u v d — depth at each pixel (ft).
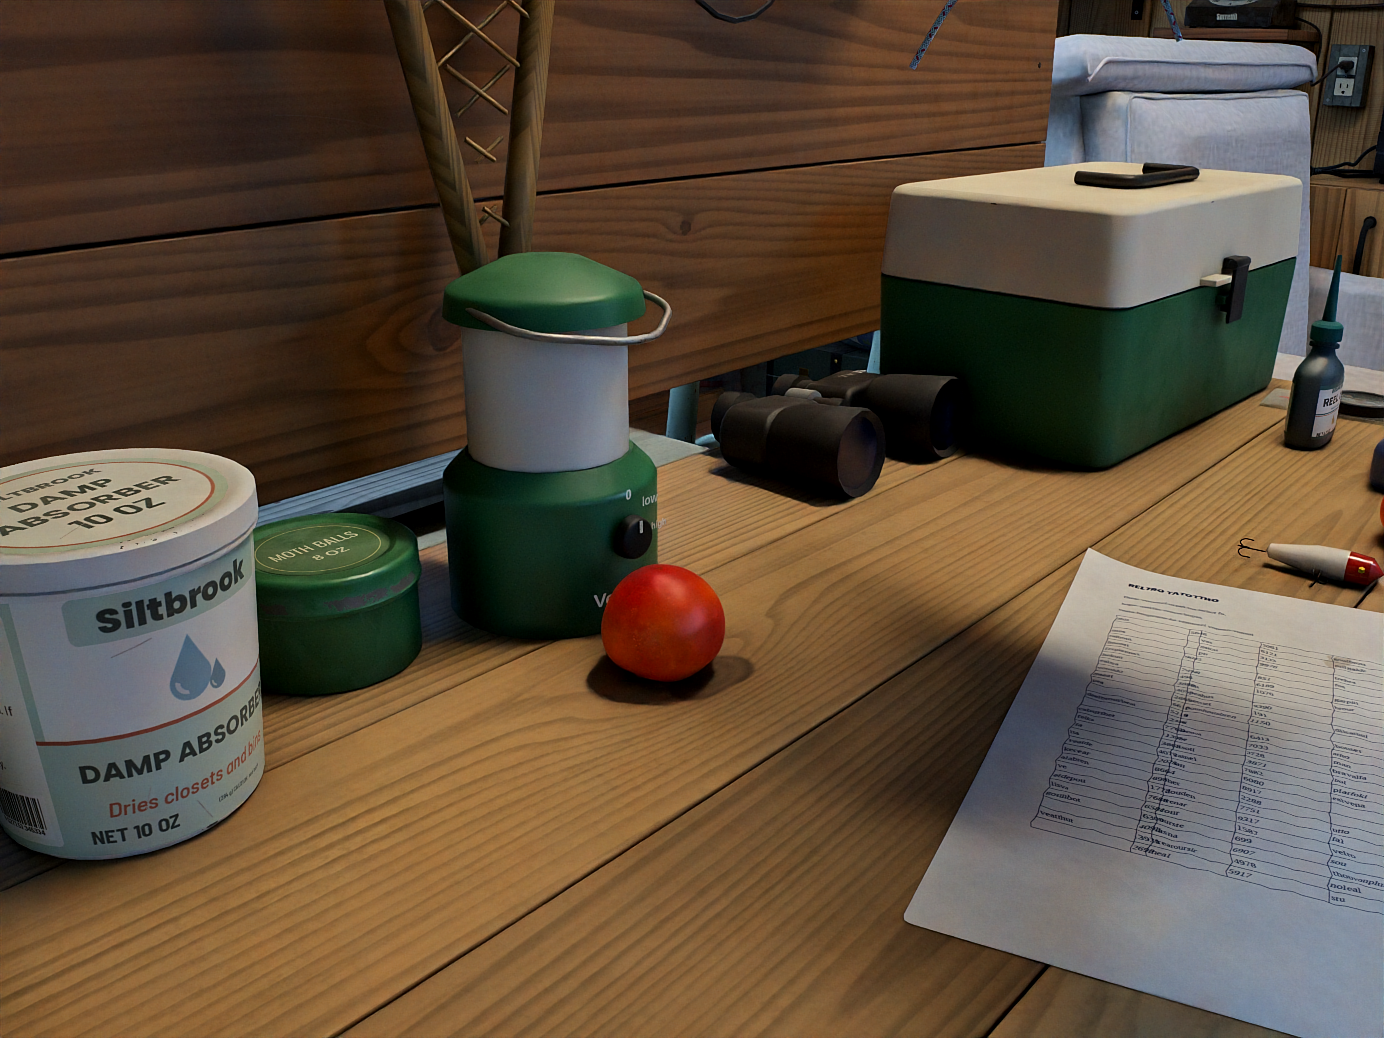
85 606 1.307
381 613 1.834
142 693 1.375
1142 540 2.422
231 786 1.514
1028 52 3.707
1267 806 1.559
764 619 2.081
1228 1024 1.206
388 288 2.186
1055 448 2.837
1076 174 3.014
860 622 2.071
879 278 3.375
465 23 1.994
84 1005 1.222
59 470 1.553
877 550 2.369
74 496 1.462
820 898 1.395
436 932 1.336
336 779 1.617
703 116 2.694
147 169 1.811
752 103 2.807
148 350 1.880
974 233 2.834
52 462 1.576
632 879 1.426
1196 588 2.200
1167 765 1.652
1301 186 3.326
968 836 1.503
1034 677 1.886
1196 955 1.299
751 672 1.904
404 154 2.144
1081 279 2.679
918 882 1.422
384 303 2.187
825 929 1.345
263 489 2.091
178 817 1.458
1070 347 2.738
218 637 1.436
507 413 1.929
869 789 1.603
